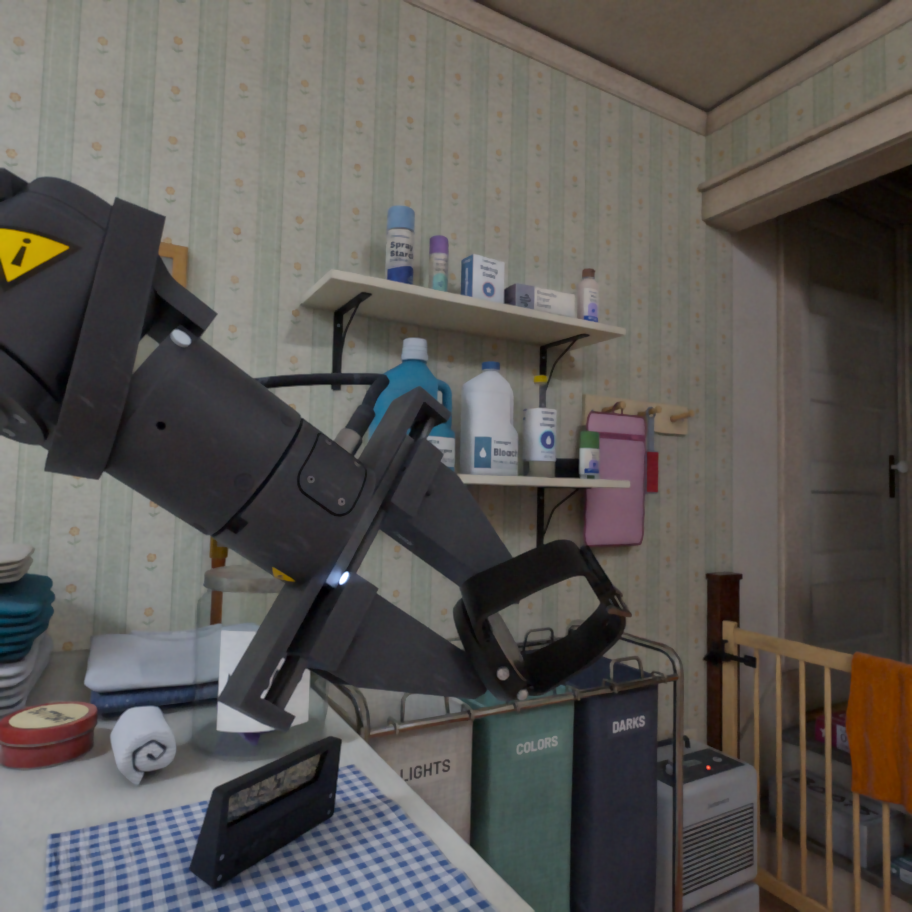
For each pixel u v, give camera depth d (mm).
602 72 1808
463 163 1584
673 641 1900
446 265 1387
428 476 267
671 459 1924
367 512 253
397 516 262
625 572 1811
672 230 1963
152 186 1222
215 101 1287
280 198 1347
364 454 281
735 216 1980
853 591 2459
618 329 1531
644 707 1307
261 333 1317
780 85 1820
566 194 1751
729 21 1650
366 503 235
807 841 1793
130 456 202
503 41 1652
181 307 222
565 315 1509
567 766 1202
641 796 1296
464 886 482
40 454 1116
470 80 1603
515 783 1142
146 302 201
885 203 2586
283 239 1348
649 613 1854
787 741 2077
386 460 262
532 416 1479
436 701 1245
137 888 473
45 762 667
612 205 1838
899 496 2630
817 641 2327
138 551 1188
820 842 1779
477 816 1143
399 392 1272
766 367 2178
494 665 258
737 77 1871
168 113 1242
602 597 265
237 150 1306
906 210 2672
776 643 1771
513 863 1136
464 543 278
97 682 803
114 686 801
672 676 1312
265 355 1320
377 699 1342
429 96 1541
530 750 1158
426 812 595
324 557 228
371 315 1418
